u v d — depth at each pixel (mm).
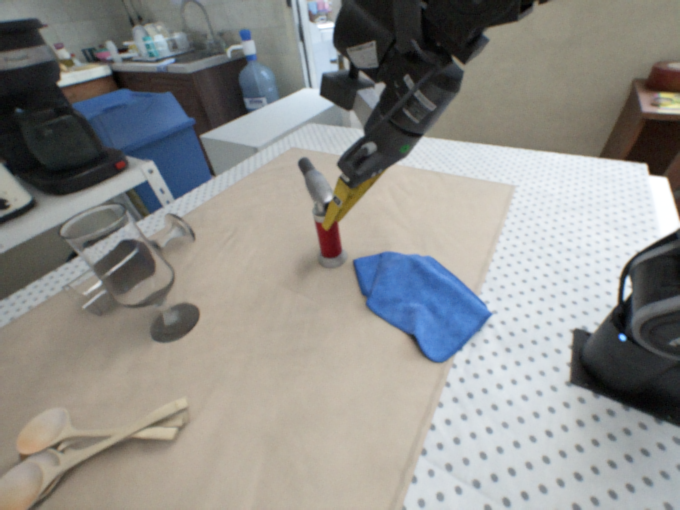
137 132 1494
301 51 2112
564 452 291
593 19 1306
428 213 603
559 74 1473
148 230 652
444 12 202
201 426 339
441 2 200
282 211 658
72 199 653
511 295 435
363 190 386
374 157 297
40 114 609
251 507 281
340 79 299
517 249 505
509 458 291
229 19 2243
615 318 299
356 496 280
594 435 299
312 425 329
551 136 1645
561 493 269
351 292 466
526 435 304
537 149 1718
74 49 2582
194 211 693
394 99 261
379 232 572
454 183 680
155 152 1598
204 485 297
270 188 742
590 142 1573
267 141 1178
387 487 283
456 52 222
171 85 2181
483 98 1703
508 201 609
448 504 270
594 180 638
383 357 381
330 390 356
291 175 784
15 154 684
